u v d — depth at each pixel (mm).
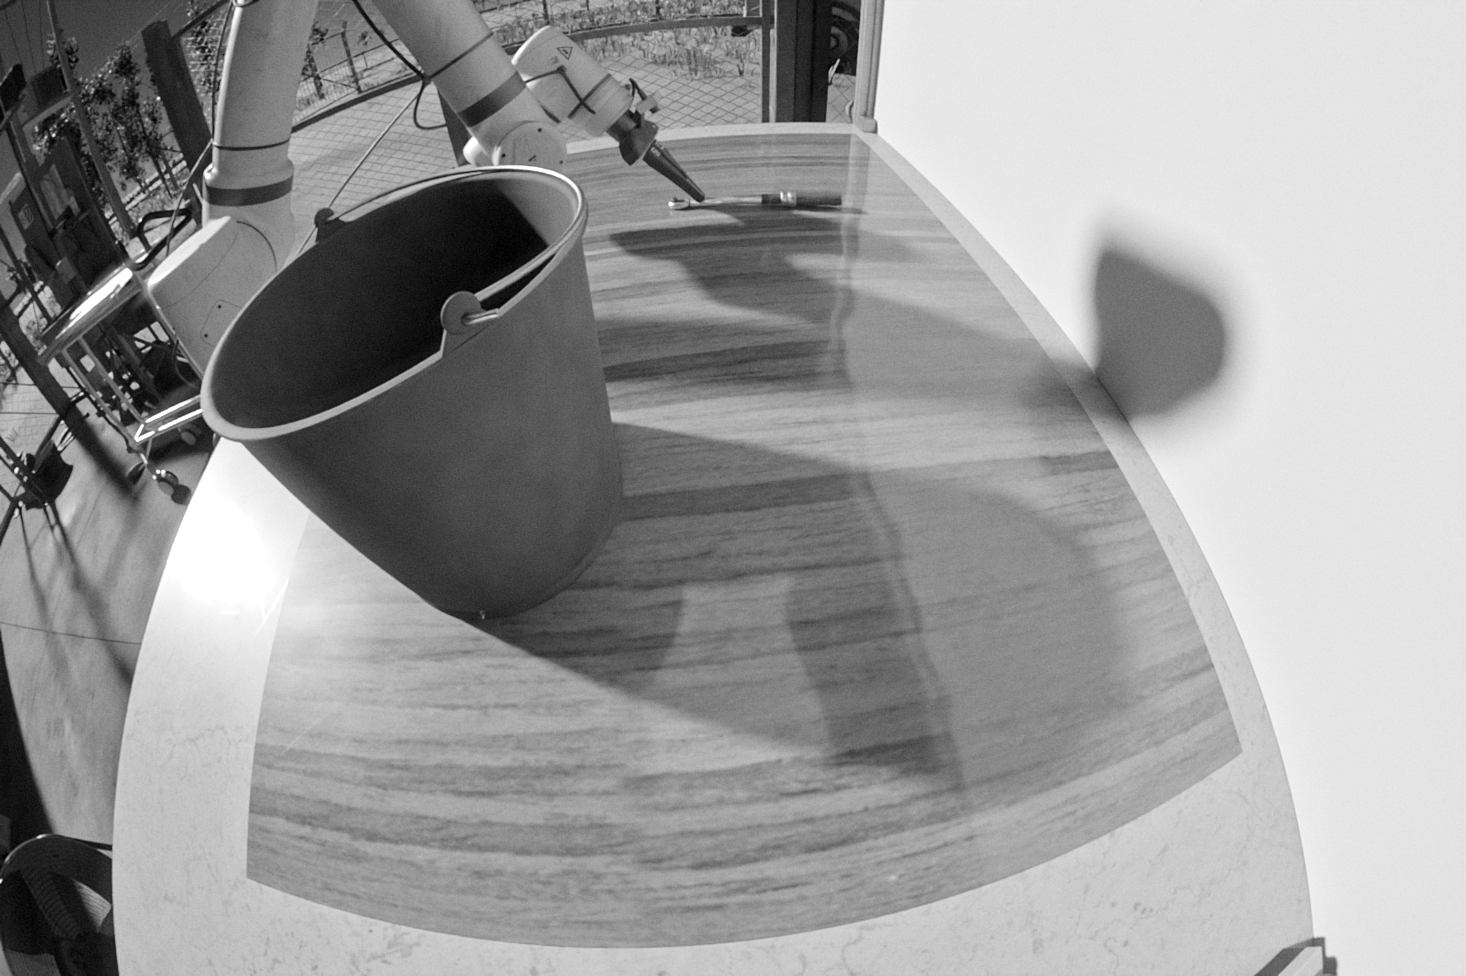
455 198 372
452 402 239
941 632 405
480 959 249
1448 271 104
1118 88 407
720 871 302
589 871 299
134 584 1172
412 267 403
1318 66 152
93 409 1962
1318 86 163
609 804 330
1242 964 175
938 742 351
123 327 1807
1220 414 393
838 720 367
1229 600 389
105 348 1829
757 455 519
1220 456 399
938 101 829
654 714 372
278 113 431
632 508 484
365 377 418
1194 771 302
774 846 312
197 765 295
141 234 846
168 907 188
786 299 677
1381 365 192
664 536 466
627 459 519
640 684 386
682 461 516
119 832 212
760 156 1022
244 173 442
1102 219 515
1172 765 310
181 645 371
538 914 276
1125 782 311
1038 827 302
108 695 881
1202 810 280
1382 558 201
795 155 1027
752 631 412
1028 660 384
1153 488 485
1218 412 396
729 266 731
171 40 864
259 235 502
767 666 394
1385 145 123
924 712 366
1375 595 206
